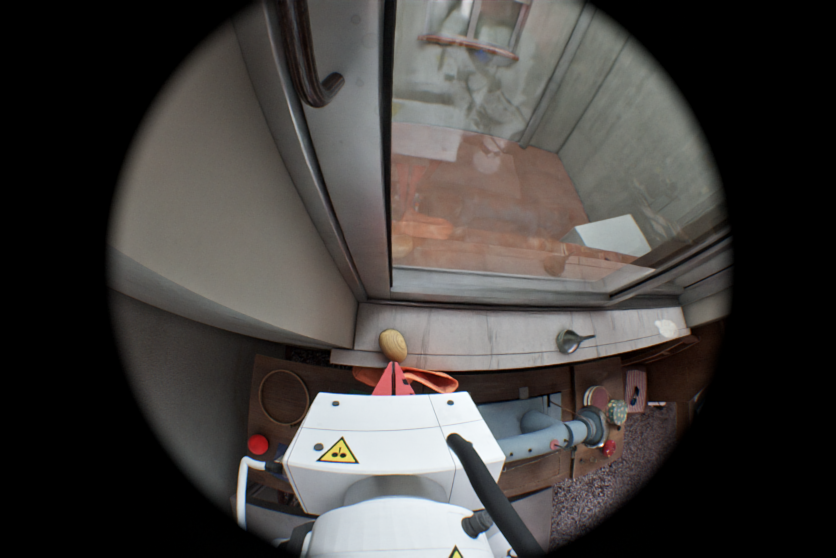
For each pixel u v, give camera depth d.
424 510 0.055
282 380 0.538
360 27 0.053
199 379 0.482
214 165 0.058
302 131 0.094
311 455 0.087
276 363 0.557
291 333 0.163
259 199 0.093
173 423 0.319
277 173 0.105
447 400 0.155
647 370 0.936
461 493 0.090
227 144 0.061
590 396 0.543
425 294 0.359
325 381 0.558
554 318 0.418
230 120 0.059
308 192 0.133
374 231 0.190
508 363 0.370
